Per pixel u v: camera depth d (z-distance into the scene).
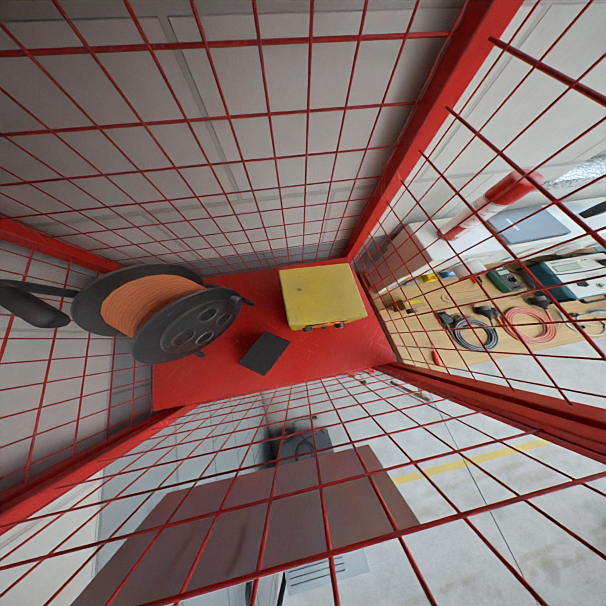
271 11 0.147
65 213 0.290
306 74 0.186
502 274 0.803
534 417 0.181
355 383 1.462
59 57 0.150
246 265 0.542
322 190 0.339
